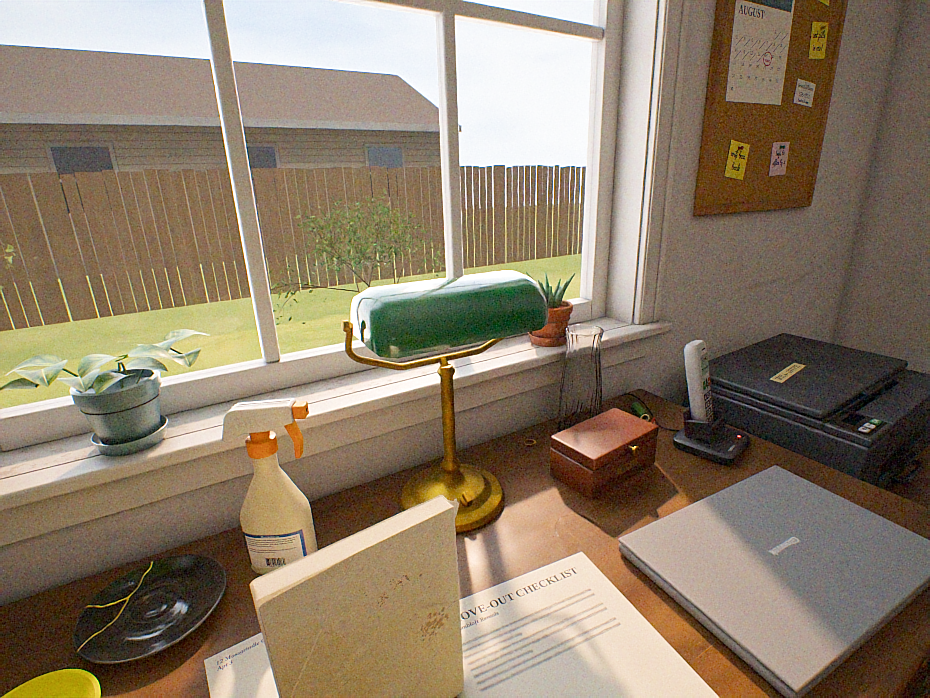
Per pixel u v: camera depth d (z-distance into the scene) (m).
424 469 0.797
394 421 0.774
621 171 0.981
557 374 0.942
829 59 1.153
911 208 1.381
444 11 0.731
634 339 0.989
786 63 1.066
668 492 0.720
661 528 0.613
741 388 0.948
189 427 0.639
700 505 0.653
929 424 0.982
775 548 0.572
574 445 0.721
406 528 0.352
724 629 0.473
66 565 0.590
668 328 1.040
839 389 0.916
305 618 0.316
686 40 0.875
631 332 0.984
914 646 0.468
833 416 0.856
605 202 1.005
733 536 0.594
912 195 1.373
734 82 0.988
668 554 0.570
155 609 0.525
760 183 1.135
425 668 0.403
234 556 0.617
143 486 0.602
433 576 0.380
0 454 0.582
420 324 0.521
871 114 1.362
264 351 0.728
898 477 0.889
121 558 0.623
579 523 0.661
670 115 0.912
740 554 0.565
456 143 0.800
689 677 0.448
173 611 0.523
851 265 1.539
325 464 0.744
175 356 0.551
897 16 1.298
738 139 1.046
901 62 1.333
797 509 0.638
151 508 0.626
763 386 0.940
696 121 0.978
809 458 0.864
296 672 0.324
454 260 0.859
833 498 0.657
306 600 0.313
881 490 0.705
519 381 0.894
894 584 0.514
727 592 0.514
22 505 0.515
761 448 0.827
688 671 0.454
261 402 0.533
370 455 0.782
